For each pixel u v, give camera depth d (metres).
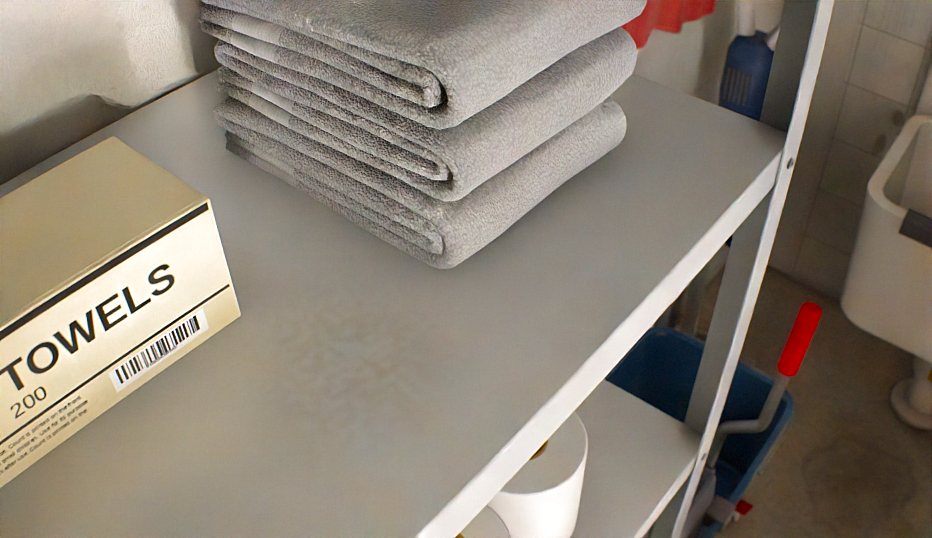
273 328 0.405
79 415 0.350
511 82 0.375
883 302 1.489
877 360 1.927
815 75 0.507
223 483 0.336
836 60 1.753
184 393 0.373
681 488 0.843
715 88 1.559
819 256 2.059
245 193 0.489
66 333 0.327
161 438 0.353
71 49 0.517
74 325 0.329
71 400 0.343
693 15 1.107
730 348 0.650
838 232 1.983
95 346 0.343
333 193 0.459
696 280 1.653
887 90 1.700
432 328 0.406
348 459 0.347
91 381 0.349
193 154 0.522
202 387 0.376
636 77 0.598
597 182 0.498
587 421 0.784
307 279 0.432
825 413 1.808
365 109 0.406
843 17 1.686
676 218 0.472
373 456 0.348
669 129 0.544
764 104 0.547
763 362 1.928
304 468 0.343
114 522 0.319
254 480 0.338
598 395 0.809
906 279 1.423
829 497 1.638
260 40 0.428
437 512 0.328
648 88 0.586
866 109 1.759
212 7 0.441
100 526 0.317
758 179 0.505
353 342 0.398
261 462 0.345
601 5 0.413
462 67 0.351
